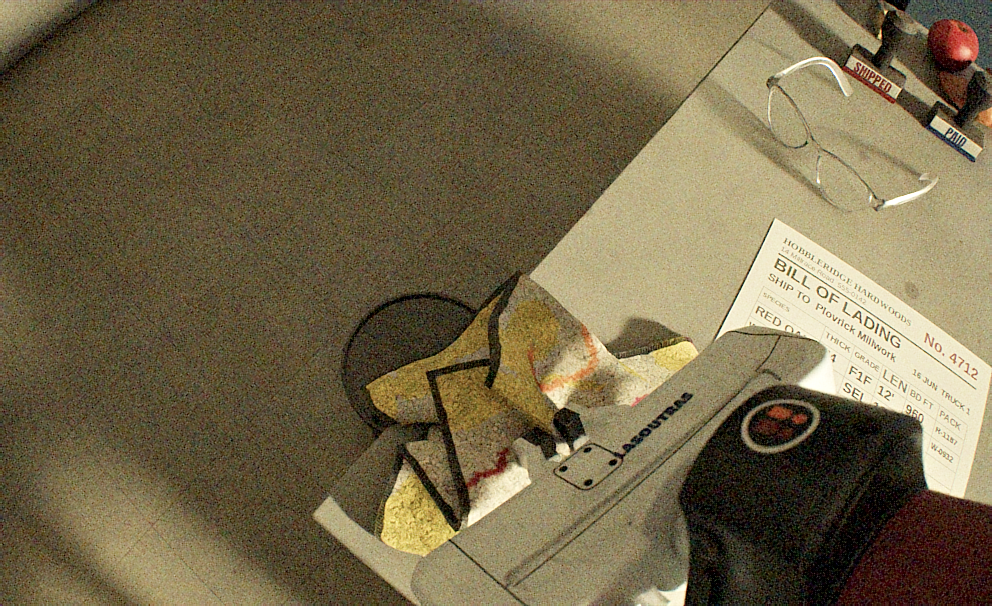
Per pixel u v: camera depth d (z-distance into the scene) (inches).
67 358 52.99
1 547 44.17
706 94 19.98
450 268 58.30
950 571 4.76
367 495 13.80
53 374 52.17
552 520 9.69
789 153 18.93
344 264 58.26
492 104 68.11
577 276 16.51
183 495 47.89
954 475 13.95
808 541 5.41
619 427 11.09
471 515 11.91
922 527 5.46
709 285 16.50
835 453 5.78
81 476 47.94
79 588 43.42
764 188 18.17
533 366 13.69
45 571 43.72
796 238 17.32
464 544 9.95
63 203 61.42
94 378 52.22
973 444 14.35
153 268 57.70
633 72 71.58
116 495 47.44
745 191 18.07
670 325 15.92
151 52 72.99
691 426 10.30
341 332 55.10
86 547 45.12
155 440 49.91
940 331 16.02
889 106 20.56
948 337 15.93
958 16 60.53
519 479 12.62
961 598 4.45
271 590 44.83
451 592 9.07
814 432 6.19
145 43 73.98
